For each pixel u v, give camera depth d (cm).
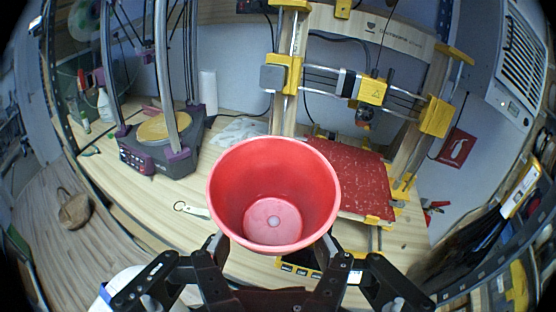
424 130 29.1
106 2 20.0
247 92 74.3
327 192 15.4
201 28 62.5
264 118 74.4
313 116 71.9
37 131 73.9
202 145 55.5
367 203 30.1
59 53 50.5
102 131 55.5
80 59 59.9
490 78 22.7
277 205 22.3
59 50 49.1
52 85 22.6
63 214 66.7
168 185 40.5
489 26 17.4
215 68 71.9
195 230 32.4
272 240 19.2
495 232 11.0
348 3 25.4
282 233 19.8
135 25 63.0
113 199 33.4
